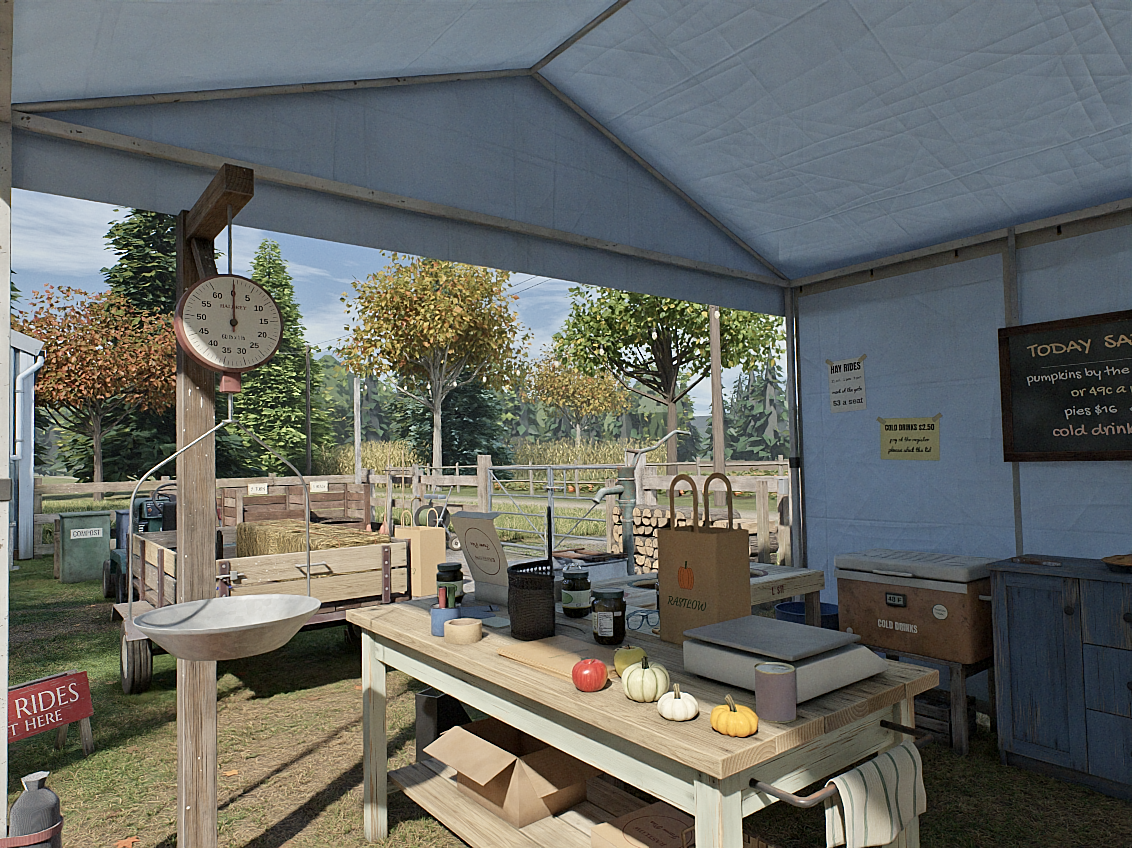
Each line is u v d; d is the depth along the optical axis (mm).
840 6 2458
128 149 2178
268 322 1891
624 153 3492
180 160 2264
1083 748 2663
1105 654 2612
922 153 2978
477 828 2100
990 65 2512
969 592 2999
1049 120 2667
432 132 2859
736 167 3381
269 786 2859
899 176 3145
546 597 1974
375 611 2453
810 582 3276
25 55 1812
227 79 2319
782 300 4212
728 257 3933
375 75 2684
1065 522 3110
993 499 3336
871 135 2952
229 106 2400
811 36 2597
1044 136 2743
